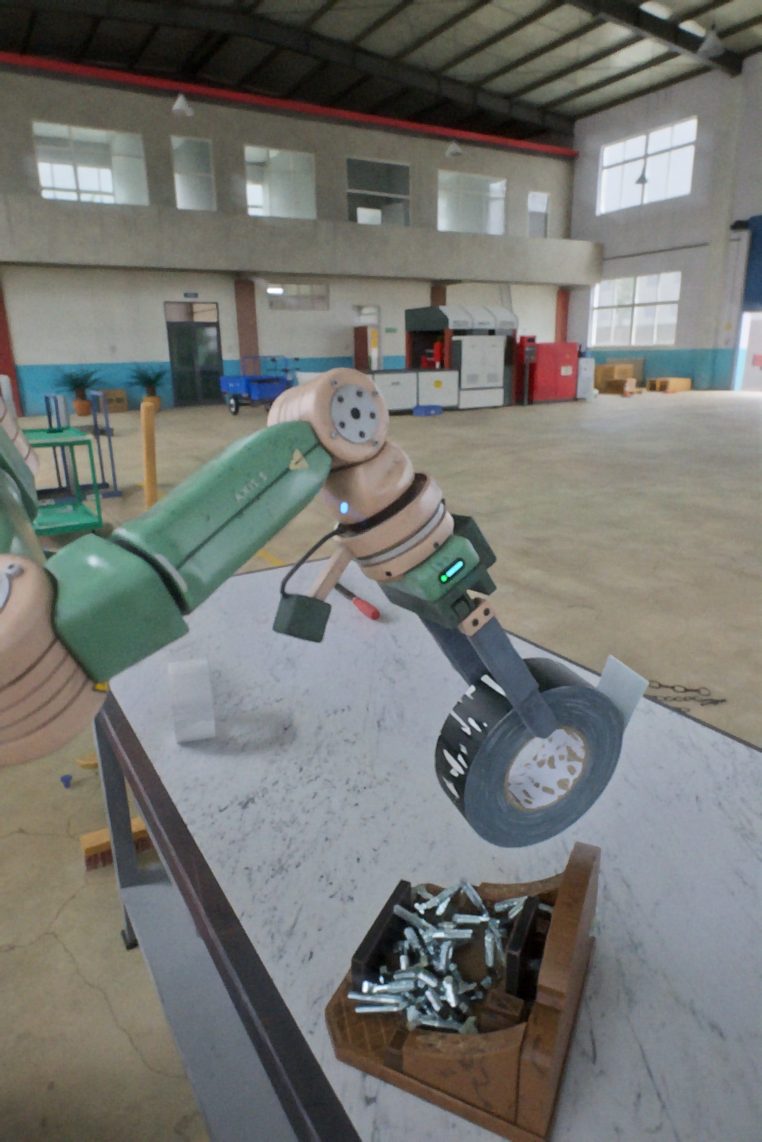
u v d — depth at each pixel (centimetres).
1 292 1617.9
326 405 36.4
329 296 2047.7
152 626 31.3
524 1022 44.9
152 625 31.3
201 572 32.2
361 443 37.7
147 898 159.2
